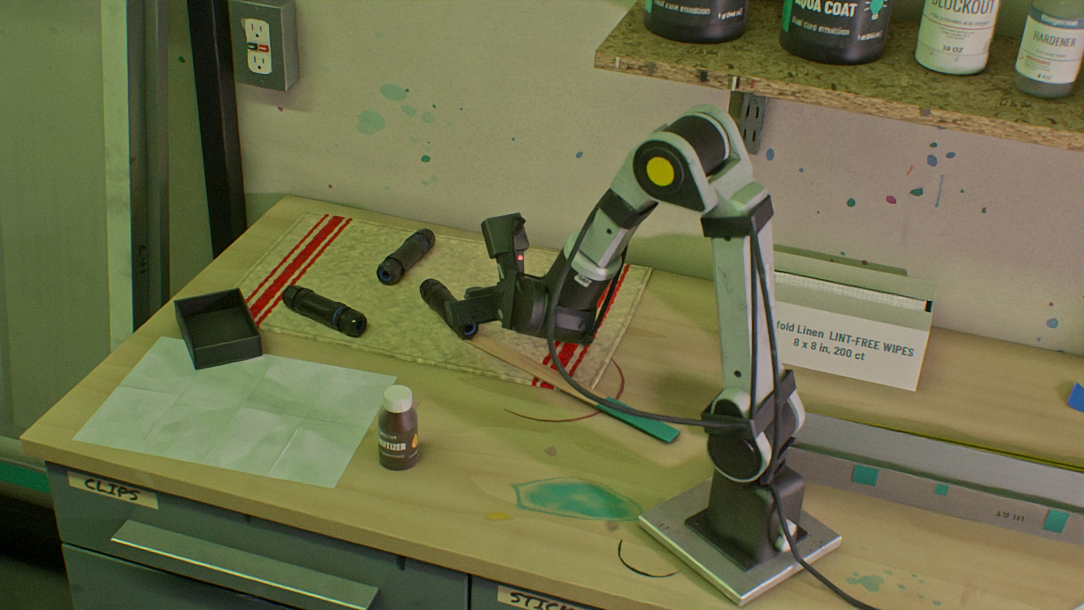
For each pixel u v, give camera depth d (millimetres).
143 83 1761
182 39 1867
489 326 1671
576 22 1674
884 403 1583
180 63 1888
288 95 1860
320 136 1878
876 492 1431
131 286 1841
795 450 1421
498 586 1359
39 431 1459
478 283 1756
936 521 1410
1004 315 1697
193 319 1646
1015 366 1664
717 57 1406
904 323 1575
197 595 1515
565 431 1507
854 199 1680
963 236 1660
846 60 1401
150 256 1862
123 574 1537
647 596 1295
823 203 1696
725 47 1431
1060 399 1609
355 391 1549
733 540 1332
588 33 1676
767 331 1242
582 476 1442
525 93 1746
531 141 1779
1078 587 1337
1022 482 1428
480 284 1754
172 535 1467
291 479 1413
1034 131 1306
